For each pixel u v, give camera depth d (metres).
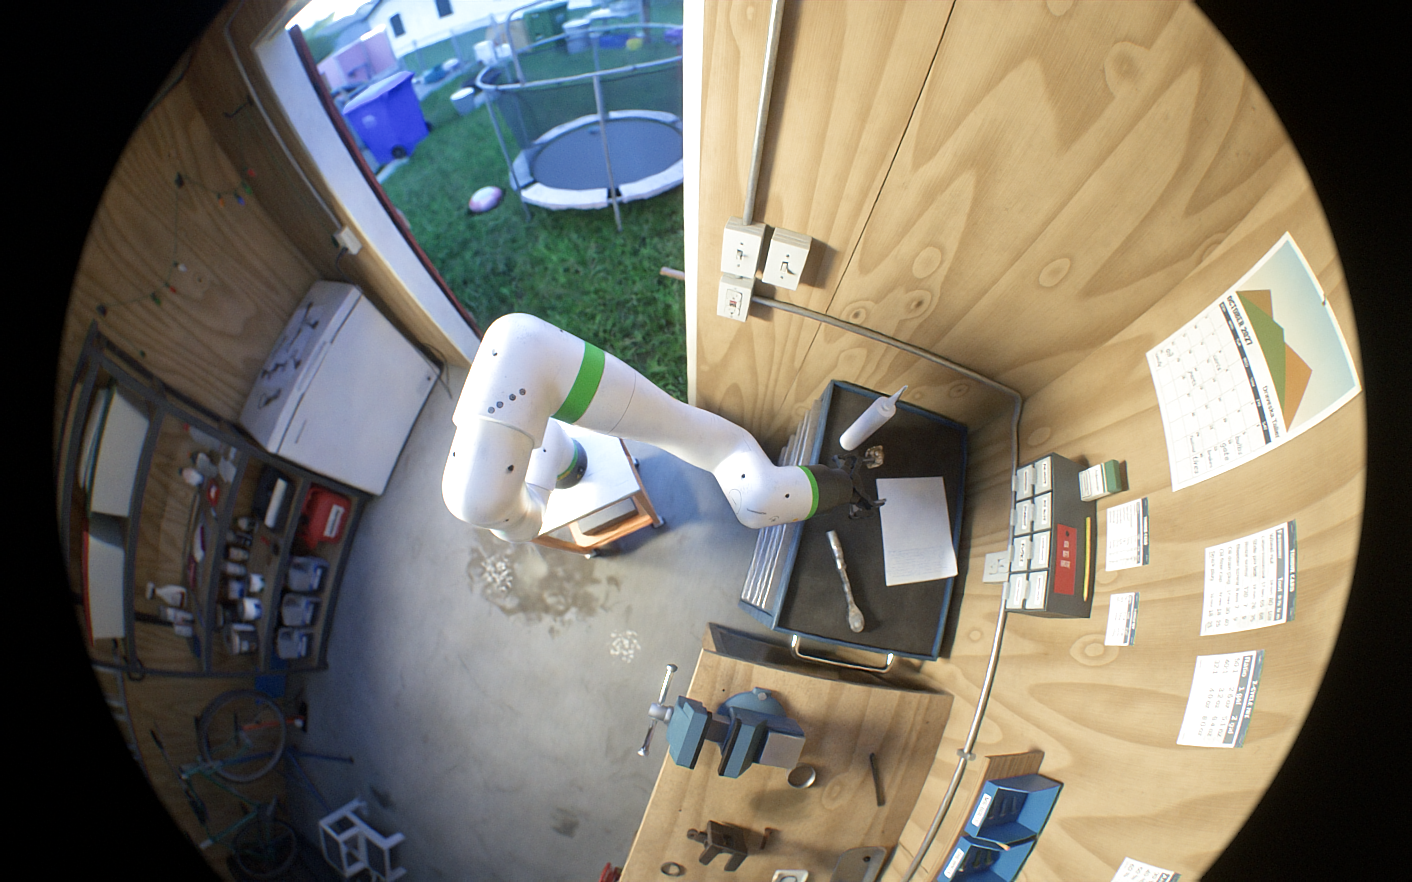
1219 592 0.182
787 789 0.645
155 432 0.353
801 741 0.587
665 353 2.013
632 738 1.392
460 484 0.383
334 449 1.278
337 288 1.156
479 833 1.100
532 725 1.376
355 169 0.737
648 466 1.822
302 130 0.453
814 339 0.938
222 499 0.733
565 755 1.337
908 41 0.272
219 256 0.606
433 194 2.533
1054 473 0.527
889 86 0.346
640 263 2.168
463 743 1.297
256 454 0.889
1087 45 0.133
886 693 0.726
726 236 0.665
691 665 1.524
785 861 0.565
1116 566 0.417
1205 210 0.175
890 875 0.499
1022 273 0.525
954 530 0.920
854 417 1.018
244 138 0.357
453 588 1.569
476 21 3.680
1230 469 0.207
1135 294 0.405
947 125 0.363
